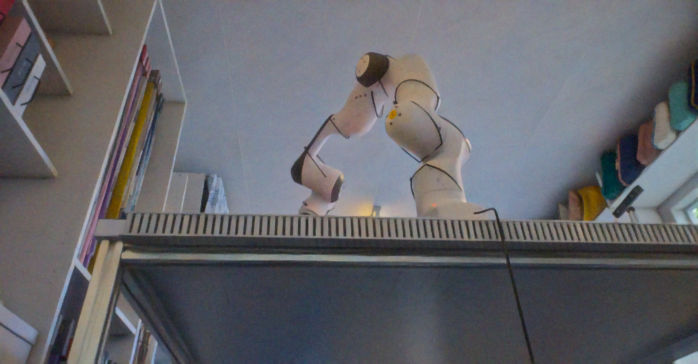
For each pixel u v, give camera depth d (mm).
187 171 3158
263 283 955
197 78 2507
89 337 702
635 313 1206
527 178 3398
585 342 1400
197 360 1375
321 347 1326
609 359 1575
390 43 2376
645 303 1149
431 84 1241
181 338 1210
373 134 2935
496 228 835
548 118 2885
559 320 1225
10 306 1204
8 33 1272
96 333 698
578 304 1134
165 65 2279
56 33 1775
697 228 886
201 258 783
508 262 764
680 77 2653
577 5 2243
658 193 3036
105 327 716
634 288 1066
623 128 2992
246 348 1303
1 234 1310
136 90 1937
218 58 2405
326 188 1543
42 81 1555
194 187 2946
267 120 2792
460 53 2447
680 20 2338
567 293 1073
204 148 2973
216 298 1008
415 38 2358
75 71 1677
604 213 3215
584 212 3287
